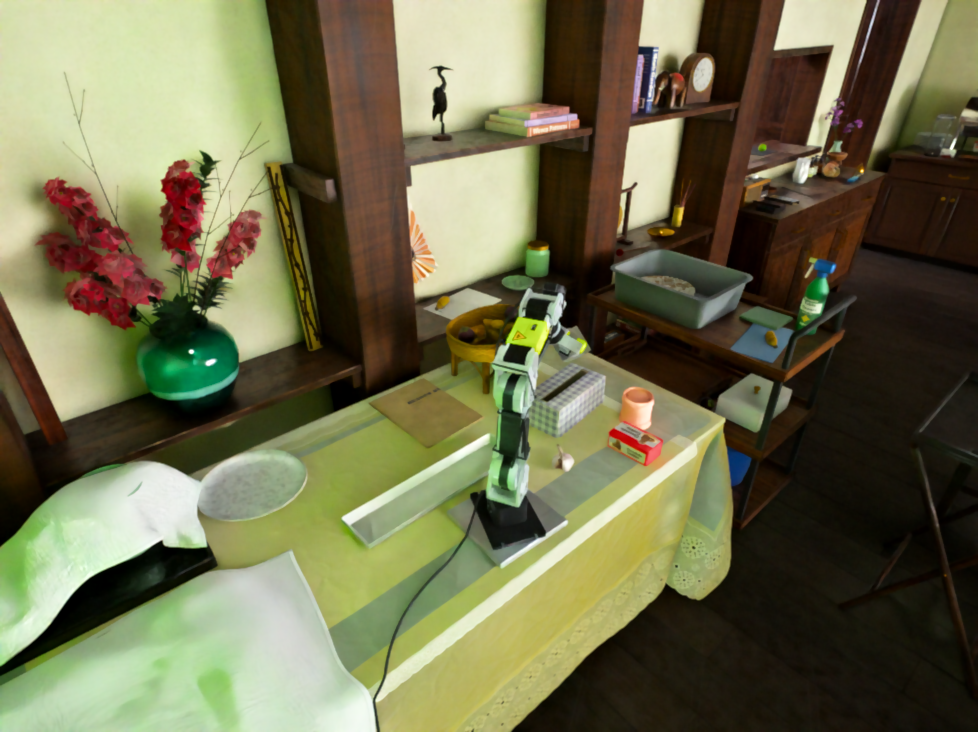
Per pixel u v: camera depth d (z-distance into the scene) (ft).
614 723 5.642
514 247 8.219
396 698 3.687
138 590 4.004
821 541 7.588
